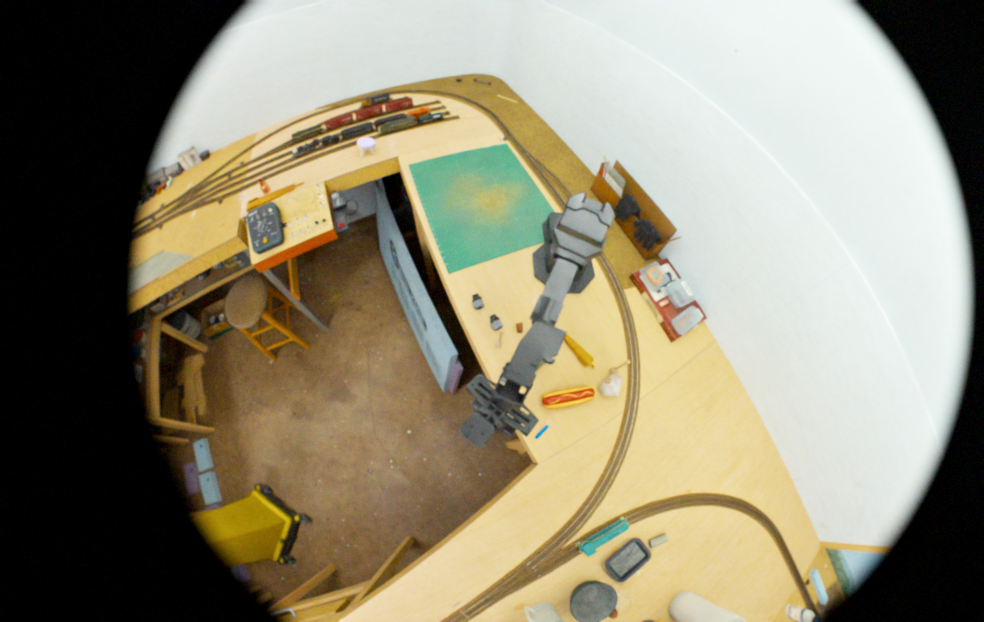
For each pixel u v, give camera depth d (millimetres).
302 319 1652
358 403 1534
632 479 735
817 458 696
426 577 504
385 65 1227
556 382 827
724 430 855
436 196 1035
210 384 1227
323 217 955
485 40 1385
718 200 812
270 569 860
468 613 473
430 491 1411
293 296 1251
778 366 794
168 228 672
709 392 910
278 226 838
